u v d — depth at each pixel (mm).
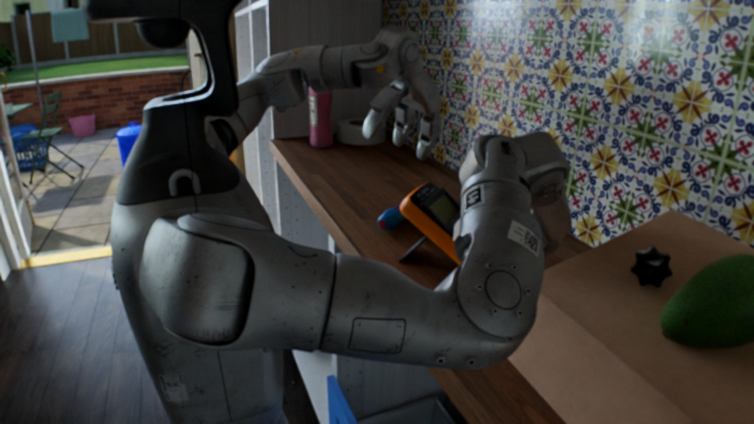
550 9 680
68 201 3126
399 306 248
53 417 1263
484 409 372
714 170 463
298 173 1001
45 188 3395
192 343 231
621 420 289
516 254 286
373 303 244
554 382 366
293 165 1059
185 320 231
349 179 967
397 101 614
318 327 237
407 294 254
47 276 2105
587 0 605
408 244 679
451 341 256
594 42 610
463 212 339
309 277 240
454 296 270
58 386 1401
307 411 1417
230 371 344
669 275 333
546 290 379
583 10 616
